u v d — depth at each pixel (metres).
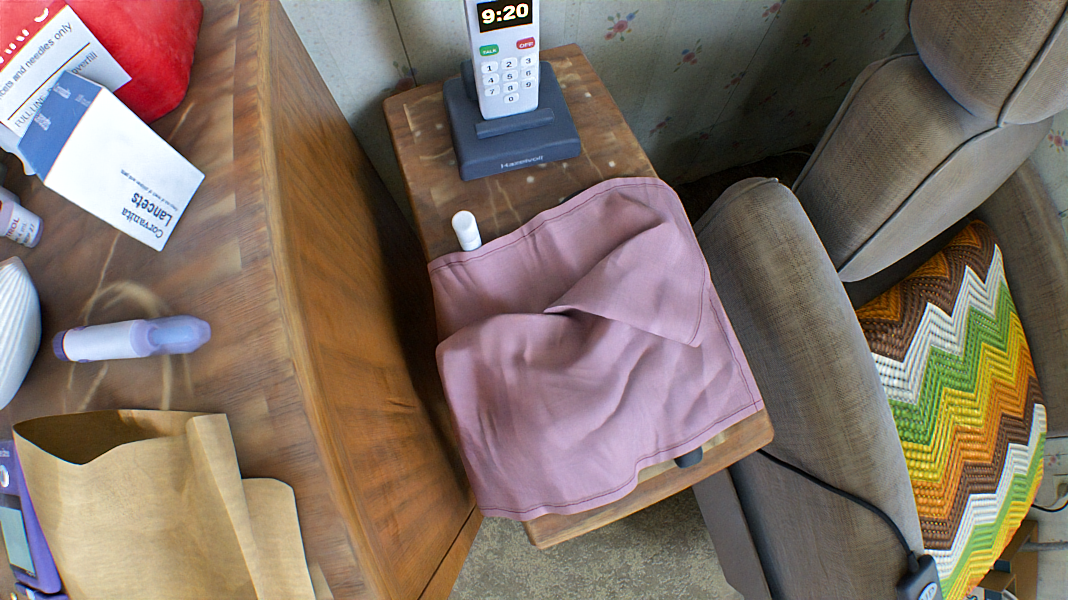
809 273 0.341
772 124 0.888
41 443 0.094
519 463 0.296
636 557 0.810
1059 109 0.145
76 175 0.096
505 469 0.308
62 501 0.080
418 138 0.394
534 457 0.284
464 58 0.443
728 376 0.331
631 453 0.289
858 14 0.541
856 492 0.303
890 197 0.300
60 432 0.103
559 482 0.284
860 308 0.446
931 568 0.239
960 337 0.415
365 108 0.454
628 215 0.346
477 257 0.336
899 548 0.266
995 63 0.145
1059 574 0.332
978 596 0.471
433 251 0.363
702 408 0.318
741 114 0.794
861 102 0.293
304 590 0.114
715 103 0.721
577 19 0.440
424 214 0.372
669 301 0.329
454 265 0.345
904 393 0.405
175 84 0.161
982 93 0.172
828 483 0.326
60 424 0.103
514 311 0.342
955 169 0.241
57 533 0.077
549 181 0.380
